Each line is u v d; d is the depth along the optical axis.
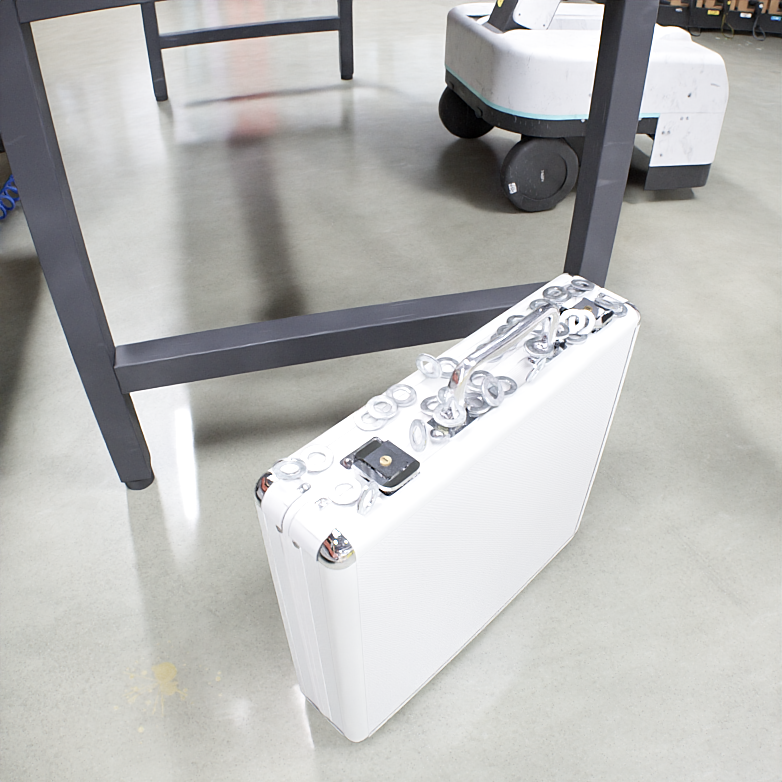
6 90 0.559
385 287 1.317
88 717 0.696
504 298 0.906
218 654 0.764
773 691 0.719
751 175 1.787
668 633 0.784
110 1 0.537
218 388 1.103
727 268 1.402
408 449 0.502
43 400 1.077
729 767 0.656
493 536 0.633
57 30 3.164
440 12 3.151
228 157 1.784
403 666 0.638
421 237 1.459
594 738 0.691
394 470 0.472
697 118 1.462
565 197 1.619
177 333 1.209
